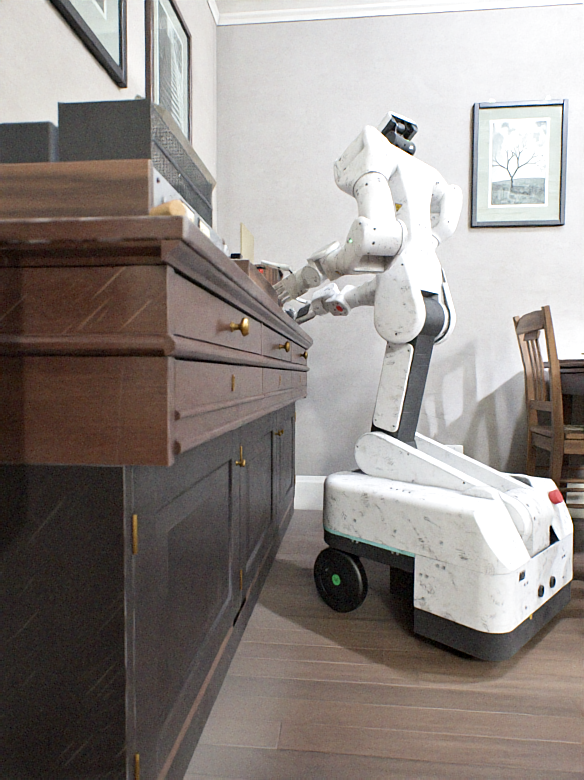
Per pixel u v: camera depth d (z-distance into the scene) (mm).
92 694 630
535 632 1259
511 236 2459
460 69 2448
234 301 915
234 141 2567
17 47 1044
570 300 2445
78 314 611
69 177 636
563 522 1426
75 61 1262
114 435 613
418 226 1496
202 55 2320
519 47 2418
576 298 2442
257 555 1513
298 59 2519
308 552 1966
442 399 2523
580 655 1249
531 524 1254
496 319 2482
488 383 2499
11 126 680
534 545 1266
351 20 2487
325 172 2530
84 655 629
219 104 2566
